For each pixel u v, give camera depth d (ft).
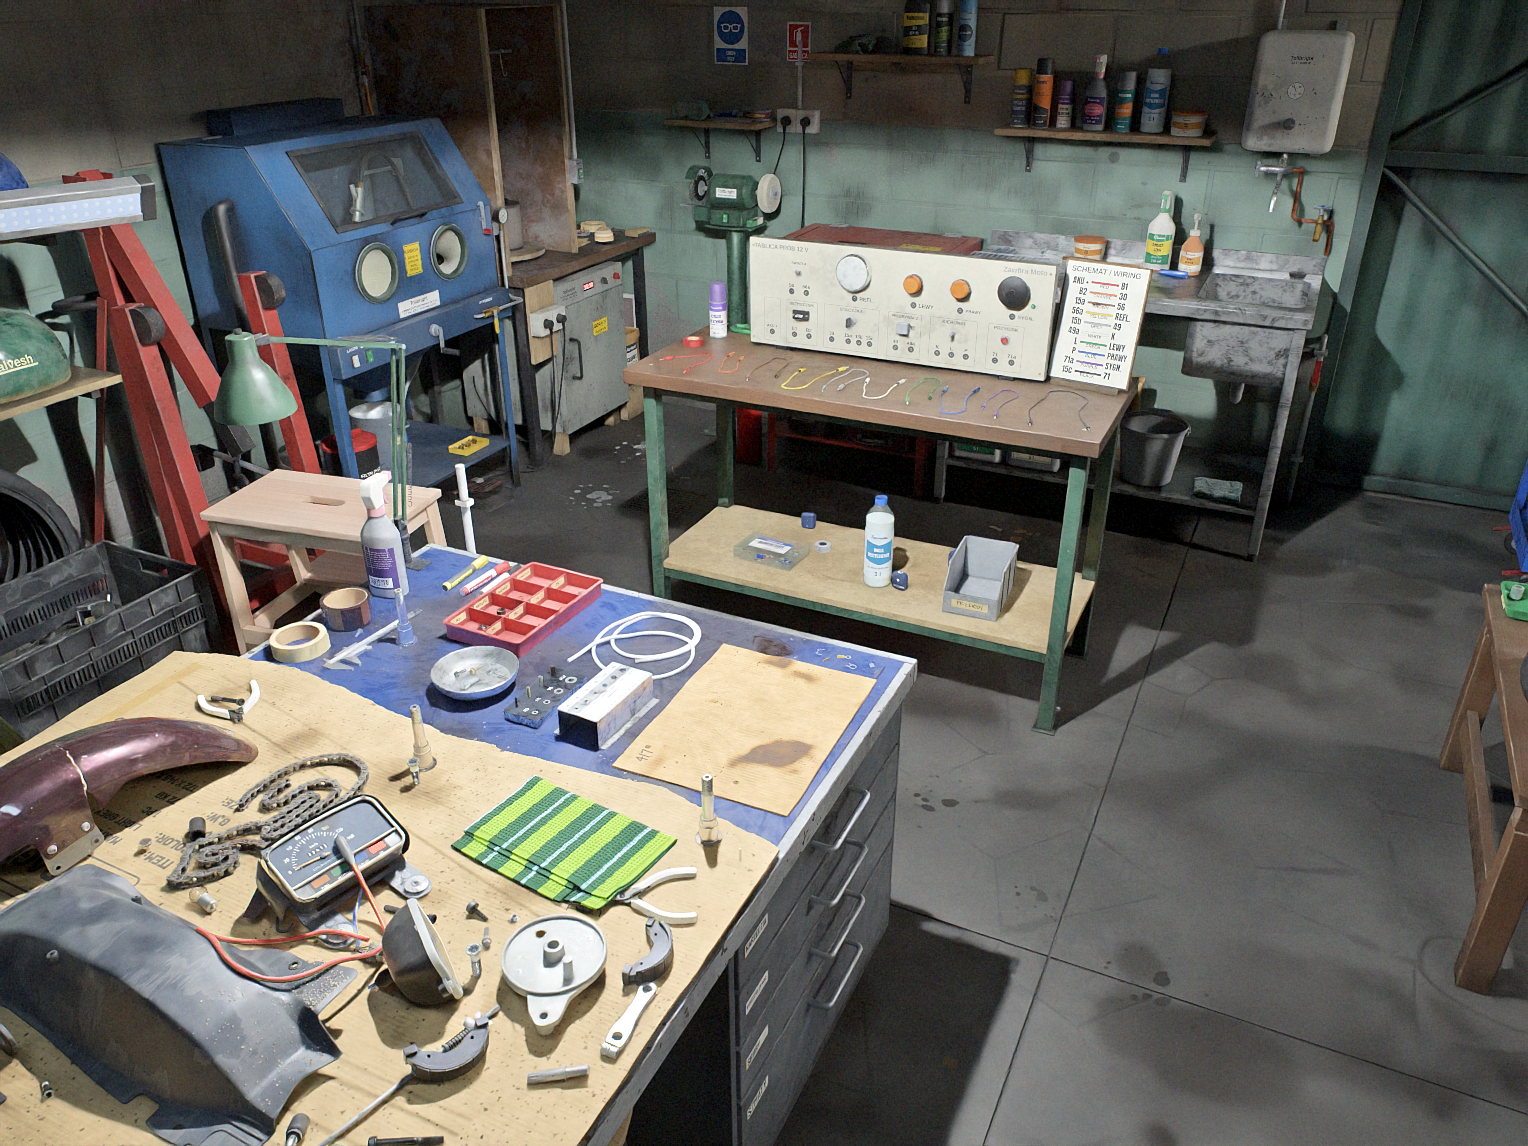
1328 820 9.093
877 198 15.166
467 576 7.727
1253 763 9.751
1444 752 9.630
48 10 10.428
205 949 4.311
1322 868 8.605
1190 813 9.172
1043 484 15.092
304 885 4.804
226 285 11.883
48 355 9.028
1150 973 7.704
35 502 10.304
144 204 8.625
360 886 4.991
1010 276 9.568
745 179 15.052
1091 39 13.281
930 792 9.412
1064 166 13.985
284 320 11.728
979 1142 6.591
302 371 13.919
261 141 11.332
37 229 8.193
